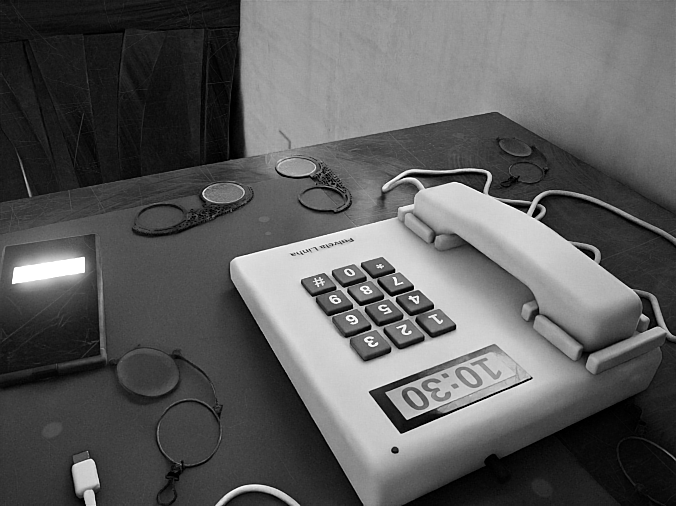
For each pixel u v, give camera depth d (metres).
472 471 0.331
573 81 0.703
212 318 0.434
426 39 0.934
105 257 0.487
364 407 0.325
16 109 0.760
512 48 0.777
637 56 0.623
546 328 0.371
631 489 0.336
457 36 0.867
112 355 0.400
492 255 0.413
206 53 0.834
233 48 0.843
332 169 0.626
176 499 0.319
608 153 0.683
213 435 0.353
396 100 1.051
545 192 0.592
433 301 0.407
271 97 1.588
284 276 0.431
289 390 0.383
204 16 0.824
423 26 0.933
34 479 0.325
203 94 0.856
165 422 0.359
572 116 0.716
